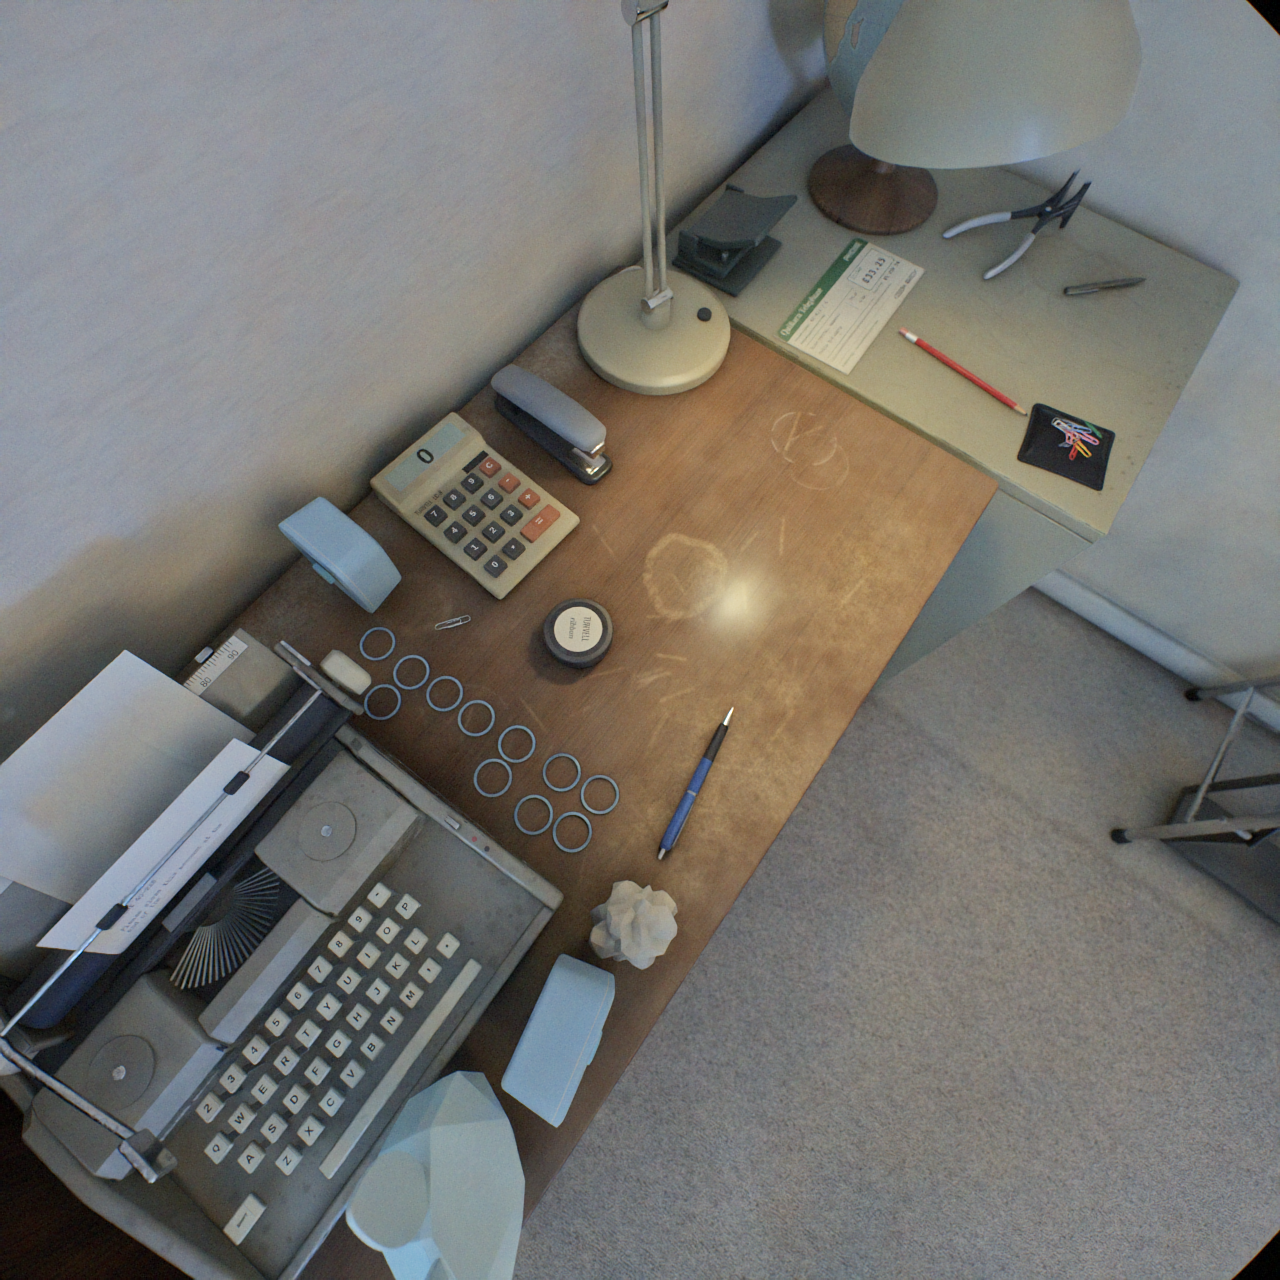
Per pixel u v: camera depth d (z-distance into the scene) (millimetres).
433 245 522
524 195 572
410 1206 312
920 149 304
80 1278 408
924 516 619
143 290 368
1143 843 1214
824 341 721
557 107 541
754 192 813
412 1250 325
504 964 438
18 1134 467
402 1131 362
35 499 387
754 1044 1081
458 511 590
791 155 842
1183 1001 1117
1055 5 263
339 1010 431
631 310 675
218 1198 393
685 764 527
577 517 596
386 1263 406
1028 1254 984
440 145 471
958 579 826
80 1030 395
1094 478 658
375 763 445
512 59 477
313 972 406
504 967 437
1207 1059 1085
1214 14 644
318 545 497
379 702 541
